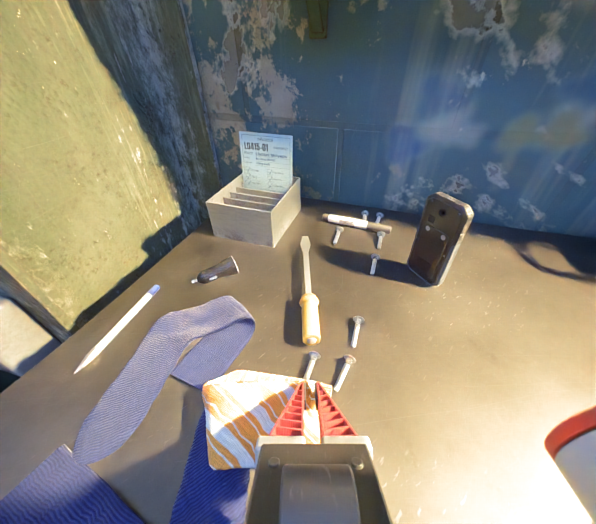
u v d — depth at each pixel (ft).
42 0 1.306
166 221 2.216
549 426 0.870
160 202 2.117
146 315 1.216
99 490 0.755
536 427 0.867
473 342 1.093
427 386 0.961
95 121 1.573
